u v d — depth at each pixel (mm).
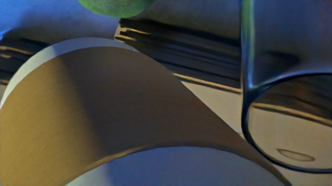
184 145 139
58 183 135
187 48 534
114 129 144
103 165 135
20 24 555
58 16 545
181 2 522
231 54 534
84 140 143
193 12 528
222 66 530
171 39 531
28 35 562
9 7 544
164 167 131
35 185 140
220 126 153
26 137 159
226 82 517
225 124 160
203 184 125
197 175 128
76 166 136
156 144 137
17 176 150
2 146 170
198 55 530
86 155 138
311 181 575
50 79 176
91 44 195
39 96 171
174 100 159
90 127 147
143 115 148
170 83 172
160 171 129
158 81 170
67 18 545
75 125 150
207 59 530
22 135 161
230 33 538
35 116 164
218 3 519
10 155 160
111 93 159
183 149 137
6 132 172
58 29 554
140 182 127
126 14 432
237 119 534
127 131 142
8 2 541
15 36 565
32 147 153
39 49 566
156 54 522
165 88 166
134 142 138
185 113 152
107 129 144
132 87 162
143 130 142
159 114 149
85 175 135
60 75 175
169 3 524
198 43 534
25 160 151
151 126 143
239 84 519
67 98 163
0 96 545
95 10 429
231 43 545
